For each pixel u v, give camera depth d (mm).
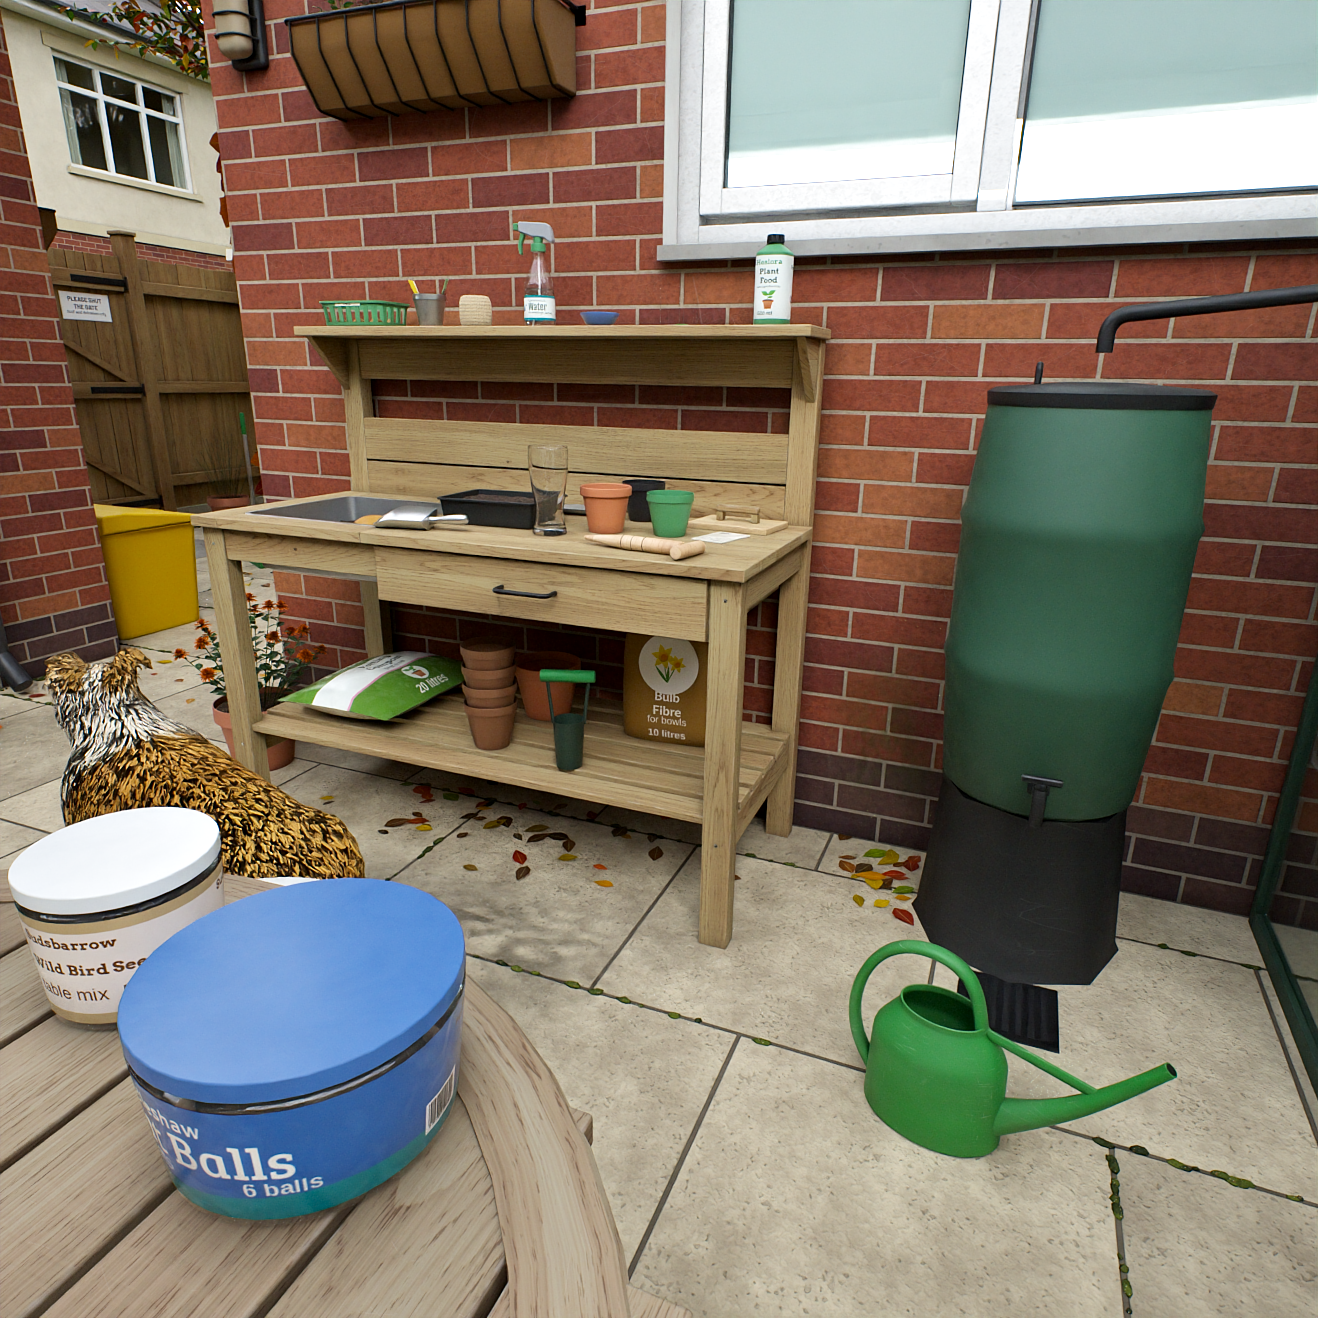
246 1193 421
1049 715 1565
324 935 498
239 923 508
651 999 1665
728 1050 1542
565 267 2127
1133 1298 1140
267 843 1266
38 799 2394
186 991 452
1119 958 1810
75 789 1434
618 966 1756
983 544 1589
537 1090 516
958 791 1769
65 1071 527
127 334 5842
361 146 2241
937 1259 1184
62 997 550
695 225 2067
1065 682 1535
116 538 3663
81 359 5587
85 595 3445
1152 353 1729
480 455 2281
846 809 2249
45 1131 489
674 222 2070
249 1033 424
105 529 3595
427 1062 449
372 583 2535
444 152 2162
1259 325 1654
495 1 1858
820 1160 1329
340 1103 414
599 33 1949
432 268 2261
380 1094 426
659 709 2074
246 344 2552
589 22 1950
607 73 1966
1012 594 1549
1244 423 1705
